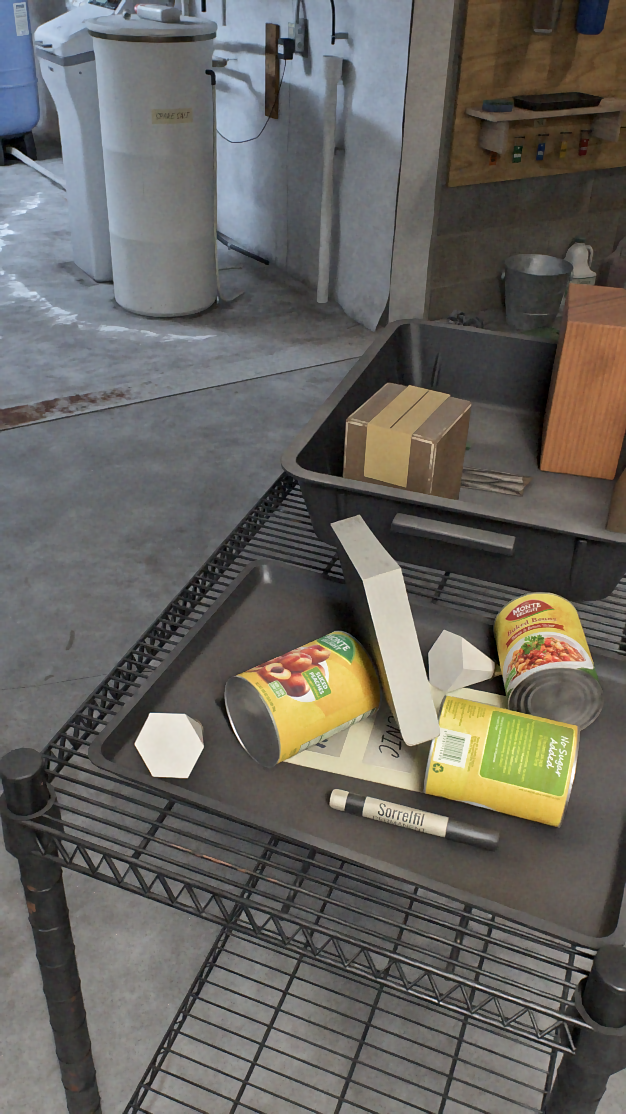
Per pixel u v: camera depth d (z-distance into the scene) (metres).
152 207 3.748
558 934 0.633
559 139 3.900
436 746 0.706
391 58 3.465
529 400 1.321
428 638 0.913
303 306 4.161
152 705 0.819
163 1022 1.495
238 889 1.700
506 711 0.726
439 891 0.658
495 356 1.316
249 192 4.627
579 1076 0.642
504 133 3.577
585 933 0.655
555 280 3.858
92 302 4.123
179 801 0.745
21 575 2.461
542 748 0.695
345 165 3.904
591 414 1.134
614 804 0.750
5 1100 1.391
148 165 3.663
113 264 4.000
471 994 1.316
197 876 1.720
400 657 0.682
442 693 0.848
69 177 4.244
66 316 3.976
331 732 0.766
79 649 2.227
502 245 4.051
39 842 0.735
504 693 0.853
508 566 0.972
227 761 0.775
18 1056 1.445
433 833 0.714
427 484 0.990
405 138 3.546
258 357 3.682
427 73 3.464
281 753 0.736
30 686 2.118
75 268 4.486
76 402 3.296
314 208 4.175
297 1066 1.445
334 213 4.058
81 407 3.265
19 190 5.630
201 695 0.839
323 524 1.021
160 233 3.804
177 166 3.685
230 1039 1.476
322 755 0.782
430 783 0.715
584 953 0.647
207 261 3.978
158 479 2.888
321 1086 1.422
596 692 0.782
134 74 3.494
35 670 2.162
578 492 1.148
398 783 0.759
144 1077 1.206
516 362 1.310
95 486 2.842
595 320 1.087
